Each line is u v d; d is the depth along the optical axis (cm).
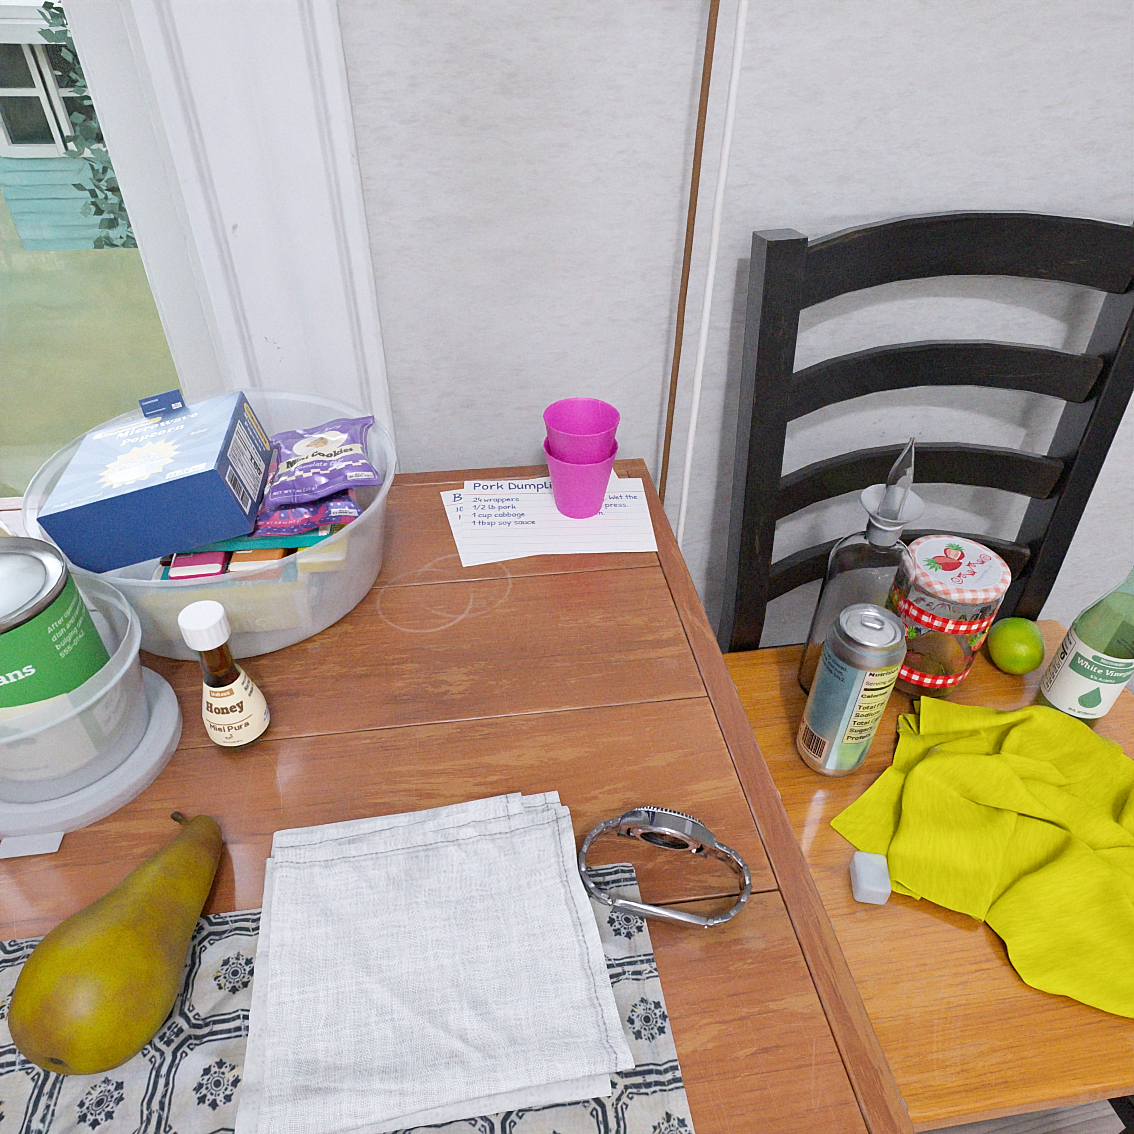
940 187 69.5
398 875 42.3
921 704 74.5
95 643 45.0
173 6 53.4
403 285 68.3
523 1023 36.9
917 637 73.3
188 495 51.7
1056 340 80.5
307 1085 34.5
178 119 57.1
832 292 68.0
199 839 41.5
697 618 58.6
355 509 56.4
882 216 70.4
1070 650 72.7
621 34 59.4
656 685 53.8
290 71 56.4
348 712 51.7
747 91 62.9
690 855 44.4
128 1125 34.6
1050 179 70.5
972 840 64.9
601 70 60.6
